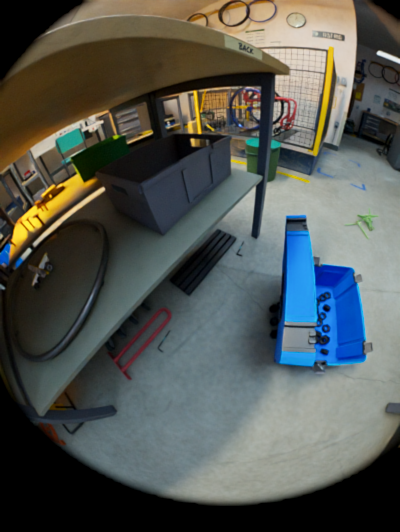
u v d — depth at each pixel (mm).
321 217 1076
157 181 341
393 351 415
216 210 501
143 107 2561
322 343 510
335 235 953
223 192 569
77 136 1331
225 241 931
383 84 2215
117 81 220
